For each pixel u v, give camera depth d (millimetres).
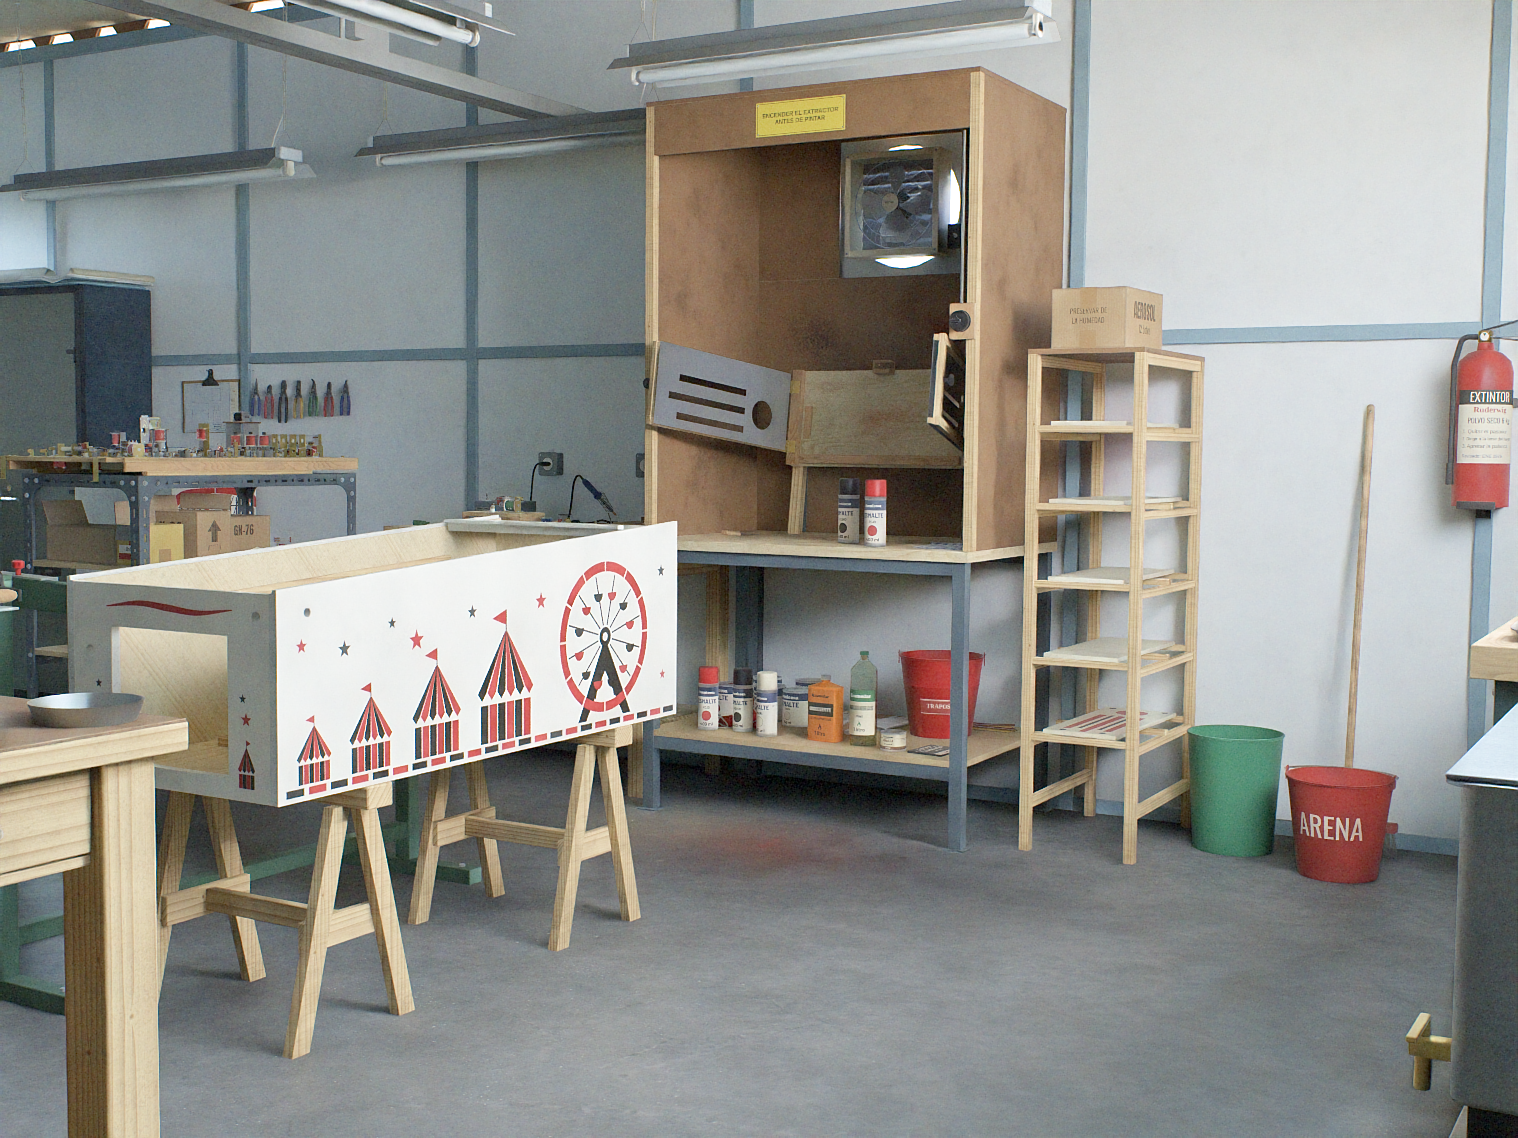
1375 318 5033
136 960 1891
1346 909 4391
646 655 4126
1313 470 5145
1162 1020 3524
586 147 6045
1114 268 5414
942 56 5663
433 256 6775
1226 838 4955
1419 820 5048
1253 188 5187
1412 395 4994
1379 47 4988
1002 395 5077
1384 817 4664
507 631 3665
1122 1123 2983
